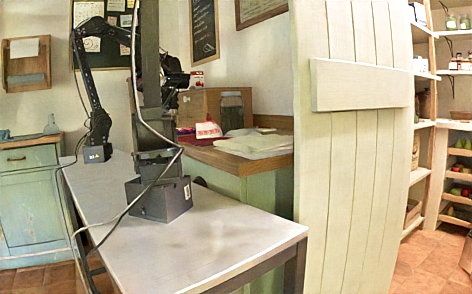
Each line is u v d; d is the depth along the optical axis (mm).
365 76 587
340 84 547
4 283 1211
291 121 1174
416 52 1997
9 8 1532
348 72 556
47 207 1503
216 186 769
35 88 1745
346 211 642
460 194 1636
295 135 547
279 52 1233
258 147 772
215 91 1252
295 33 504
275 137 953
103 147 968
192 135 1164
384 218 747
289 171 731
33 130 1785
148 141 485
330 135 577
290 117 1176
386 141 694
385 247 785
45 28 1724
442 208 1732
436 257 1374
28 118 1754
